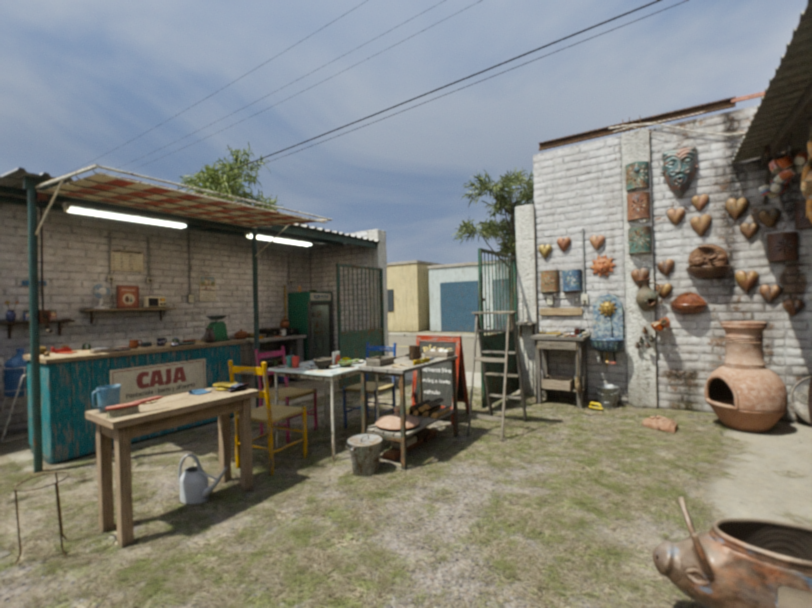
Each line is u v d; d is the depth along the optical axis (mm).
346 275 7333
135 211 4509
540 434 3823
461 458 3280
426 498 2613
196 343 4489
